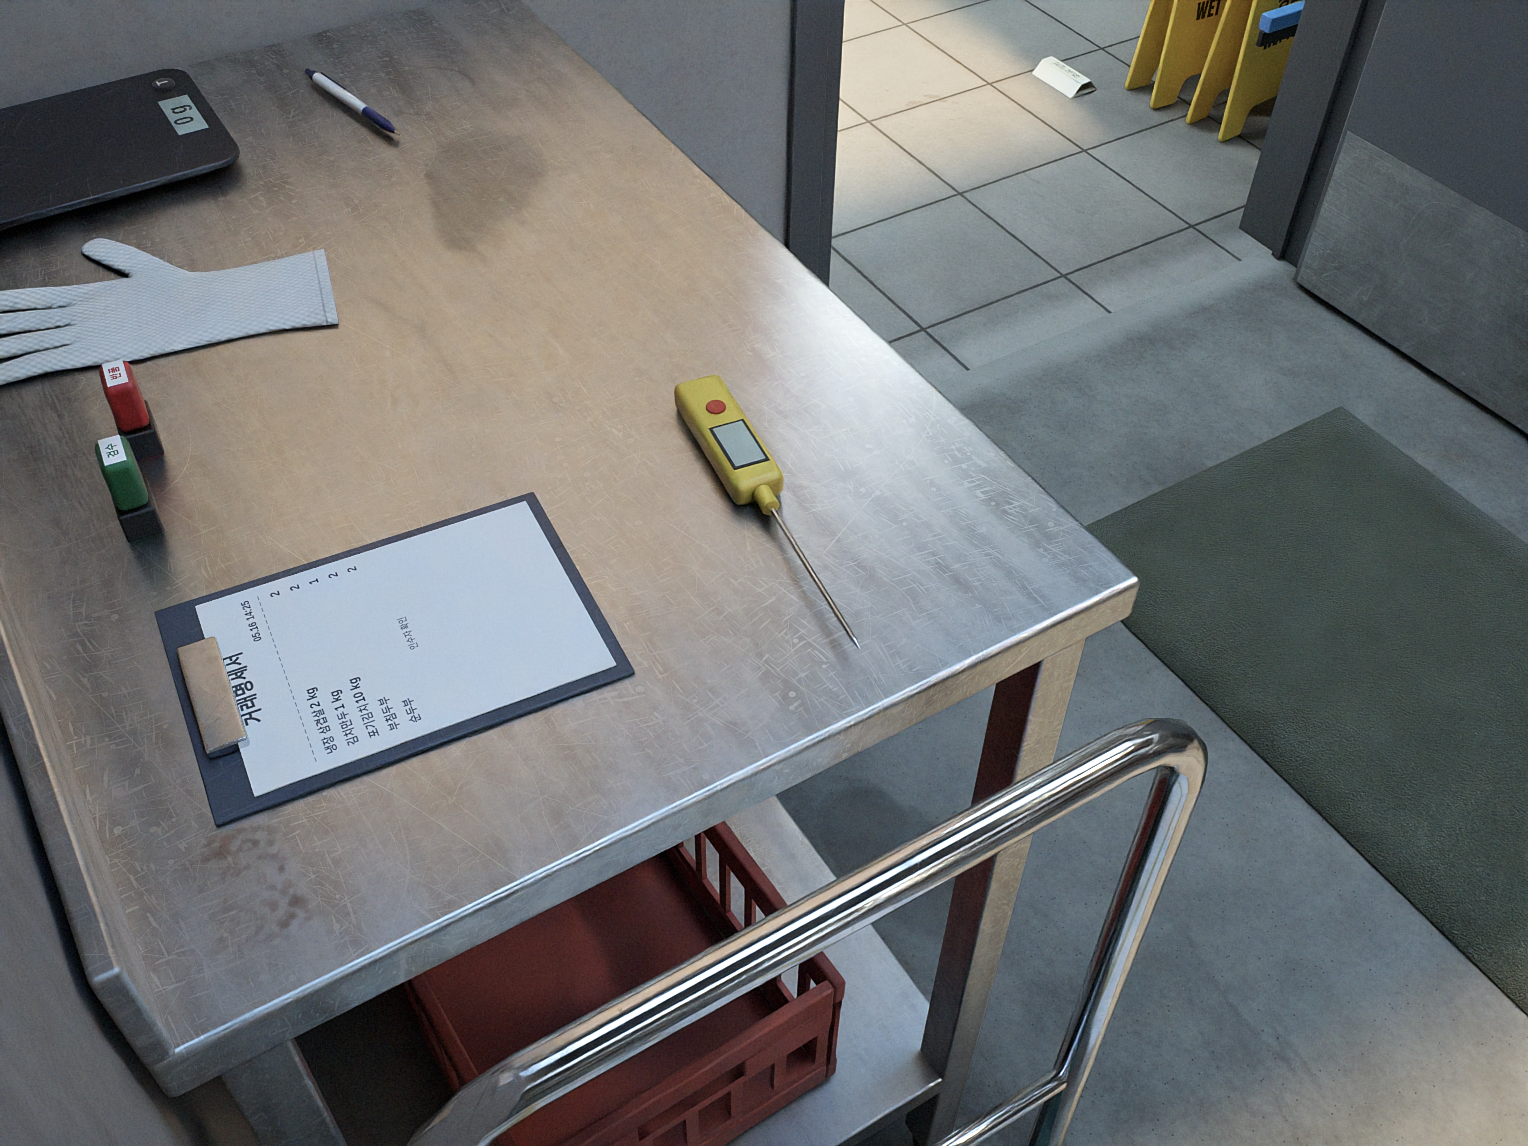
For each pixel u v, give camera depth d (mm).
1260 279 2525
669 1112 1292
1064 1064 1048
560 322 1024
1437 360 2318
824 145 1766
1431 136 2169
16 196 1090
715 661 814
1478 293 2207
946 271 2527
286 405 958
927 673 810
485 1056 1325
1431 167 2190
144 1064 644
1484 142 2101
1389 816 1761
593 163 1167
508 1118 603
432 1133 603
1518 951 1640
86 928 606
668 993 631
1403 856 1723
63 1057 510
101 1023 625
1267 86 2820
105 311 1014
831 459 930
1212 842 1738
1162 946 1642
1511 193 2097
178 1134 710
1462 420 2275
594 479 914
